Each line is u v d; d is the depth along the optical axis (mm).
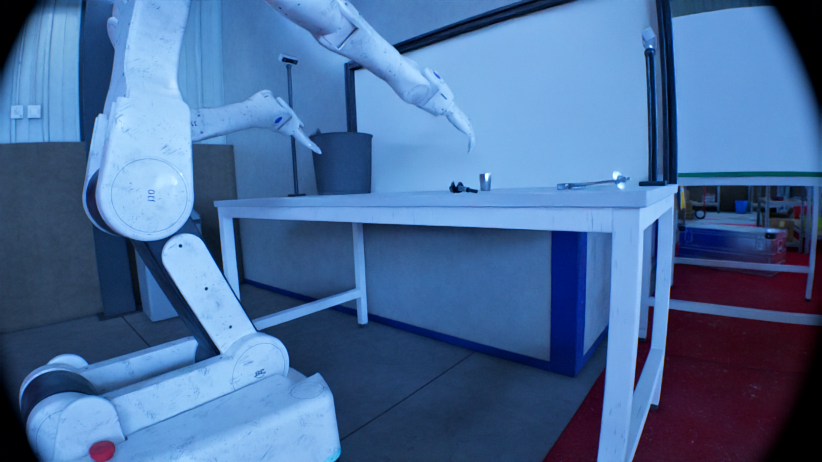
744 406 1085
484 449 1056
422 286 1895
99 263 2284
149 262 692
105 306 2316
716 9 7570
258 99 1116
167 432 580
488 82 1484
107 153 554
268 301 2663
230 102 3082
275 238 2808
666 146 1079
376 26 1909
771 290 2222
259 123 1122
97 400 520
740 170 1348
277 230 2775
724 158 1383
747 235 2671
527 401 1291
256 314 2380
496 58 1449
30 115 2100
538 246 1474
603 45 1192
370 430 1173
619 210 557
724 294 2254
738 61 1295
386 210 876
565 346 1437
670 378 1341
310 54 2296
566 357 1438
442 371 1548
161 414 621
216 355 762
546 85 1336
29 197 2067
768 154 1270
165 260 659
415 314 1948
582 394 1305
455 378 1485
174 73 664
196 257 704
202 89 3019
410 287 1951
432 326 1881
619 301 570
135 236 591
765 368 1291
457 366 1585
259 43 2689
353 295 2012
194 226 710
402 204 828
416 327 1948
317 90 2285
